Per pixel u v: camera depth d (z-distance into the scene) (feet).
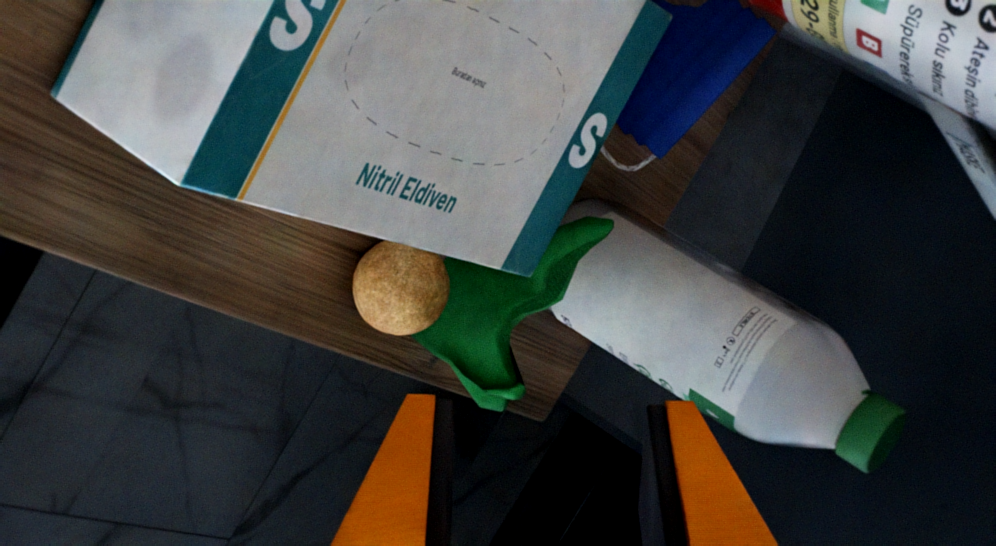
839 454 2.505
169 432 7.618
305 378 8.284
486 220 2.077
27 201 1.749
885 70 2.509
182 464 7.823
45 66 1.674
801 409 2.466
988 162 3.428
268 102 1.639
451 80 1.866
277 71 1.626
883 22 2.410
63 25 1.665
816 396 2.462
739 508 0.524
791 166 9.667
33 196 1.753
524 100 2.006
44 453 6.984
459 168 1.970
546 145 2.099
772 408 2.467
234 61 1.583
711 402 2.518
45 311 6.563
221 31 1.595
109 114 1.651
